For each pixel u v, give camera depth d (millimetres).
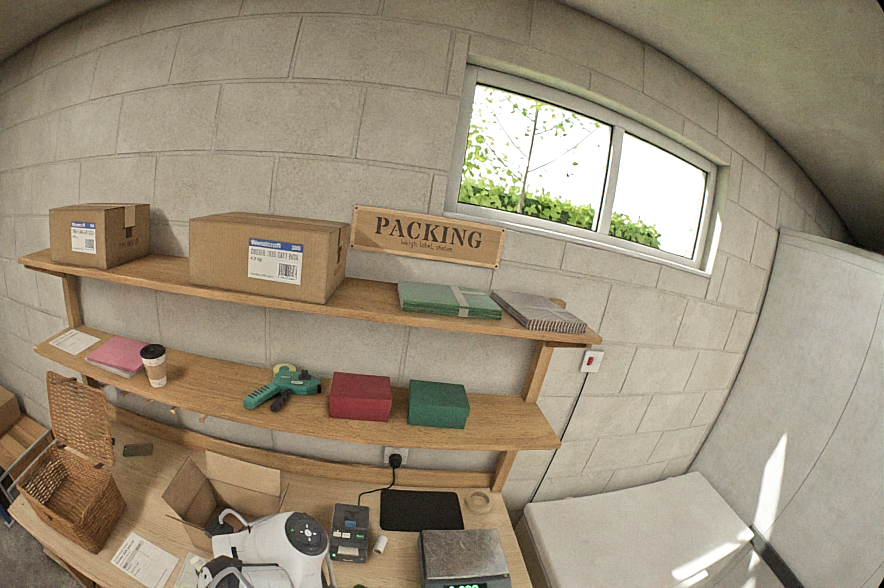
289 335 1004
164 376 770
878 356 400
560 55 807
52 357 659
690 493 1154
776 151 918
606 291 1044
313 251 657
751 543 782
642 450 1319
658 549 873
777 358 1005
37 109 616
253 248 648
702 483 1209
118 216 652
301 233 646
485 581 744
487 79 890
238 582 260
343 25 746
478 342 1057
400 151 873
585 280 1026
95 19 561
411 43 780
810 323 823
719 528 889
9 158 637
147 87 717
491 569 770
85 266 620
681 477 1280
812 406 731
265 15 708
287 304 677
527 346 1077
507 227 957
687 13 528
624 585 746
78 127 701
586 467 1299
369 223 915
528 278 1008
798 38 297
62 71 598
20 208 728
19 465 722
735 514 938
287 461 1104
